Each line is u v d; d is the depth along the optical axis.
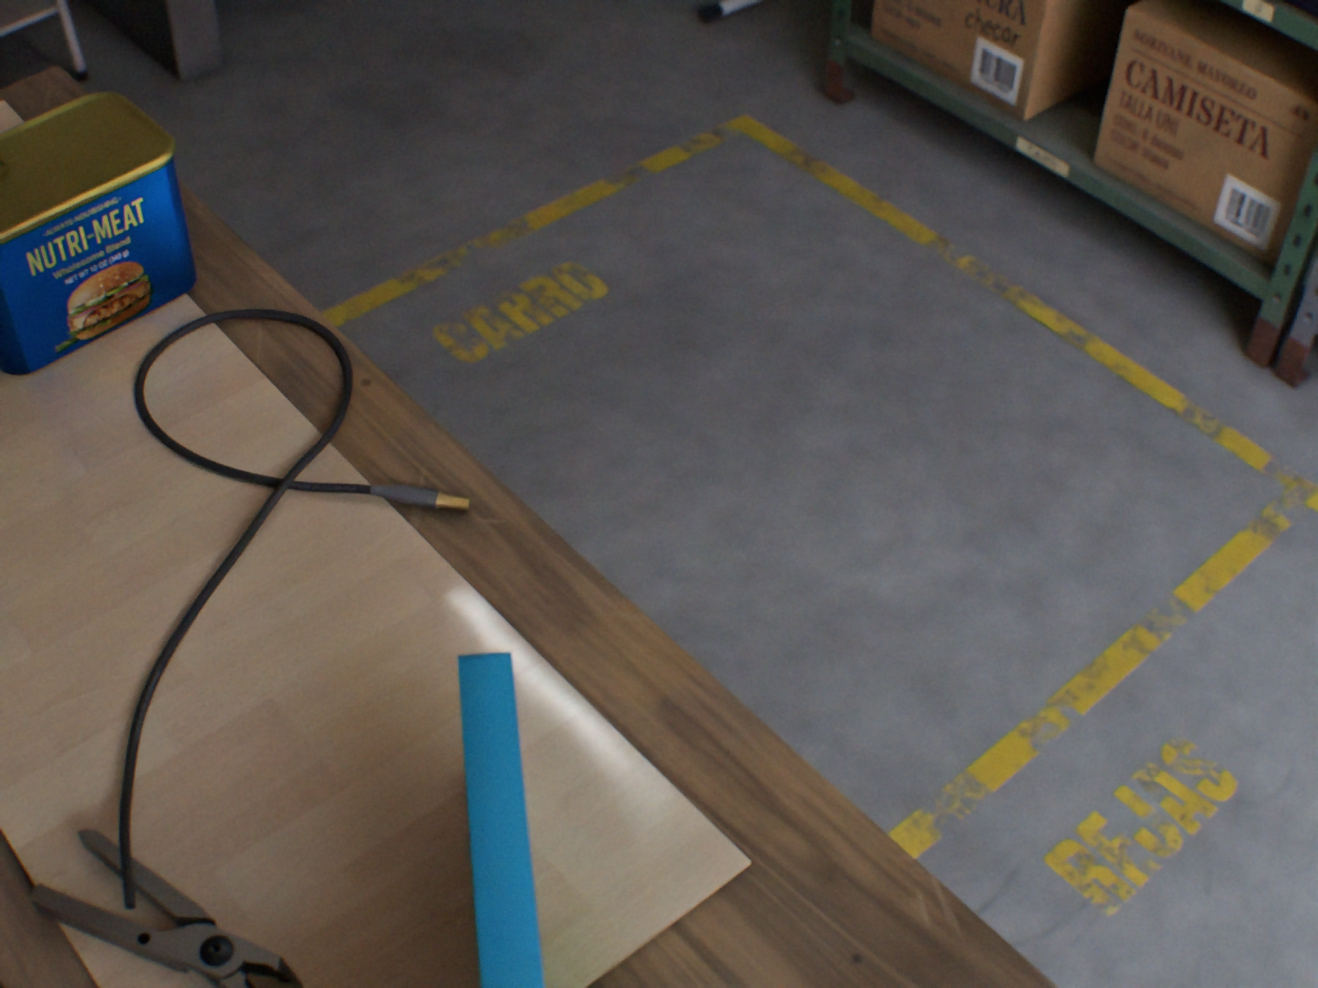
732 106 2.540
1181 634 1.759
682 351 2.094
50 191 0.696
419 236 2.269
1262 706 1.684
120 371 0.731
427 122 2.492
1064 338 2.134
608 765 0.579
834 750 1.641
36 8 2.492
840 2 2.429
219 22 2.742
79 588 0.633
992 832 1.569
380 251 2.242
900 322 2.148
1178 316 2.178
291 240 2.260
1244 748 1.643
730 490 1.911
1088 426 2.007
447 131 2.472
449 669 0.609
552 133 2.471
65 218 0.691
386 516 0.667
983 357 2.100
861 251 2.263
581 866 0.548
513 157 2.420
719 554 1.837
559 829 0.558
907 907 0.541
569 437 1.972
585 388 2.038
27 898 0.531
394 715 0.593
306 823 0.557
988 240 2.292
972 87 2.342
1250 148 1.987
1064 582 1.814
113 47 2.682
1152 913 1.498
